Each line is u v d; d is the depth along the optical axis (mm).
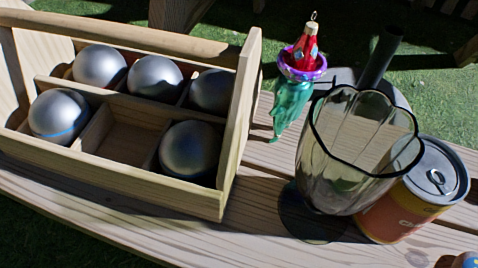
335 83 970
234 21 1364
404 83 1159
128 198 326
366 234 309
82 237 714
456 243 310
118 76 371
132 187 300
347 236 313
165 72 345
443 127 1020
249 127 376
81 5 1409
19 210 743
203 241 302
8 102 326
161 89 345
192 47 248
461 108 1092
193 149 276
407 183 232
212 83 331
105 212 314
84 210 314
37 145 290
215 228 311
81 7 1395
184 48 249
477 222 327
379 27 1422
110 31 257
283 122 349
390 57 819
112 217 311
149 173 278
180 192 276
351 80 1050
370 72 877
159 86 343
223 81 333
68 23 263
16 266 653
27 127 325
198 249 296
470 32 1494
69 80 379
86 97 354
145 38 253
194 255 292
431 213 238
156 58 351
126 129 372
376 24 1437
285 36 1311
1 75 306
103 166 281
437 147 263
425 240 312
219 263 289
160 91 345
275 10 1452
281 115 340
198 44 247
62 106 303
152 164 308
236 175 353
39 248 686
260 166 366
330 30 1367
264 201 333
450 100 1116
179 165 277
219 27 1327
